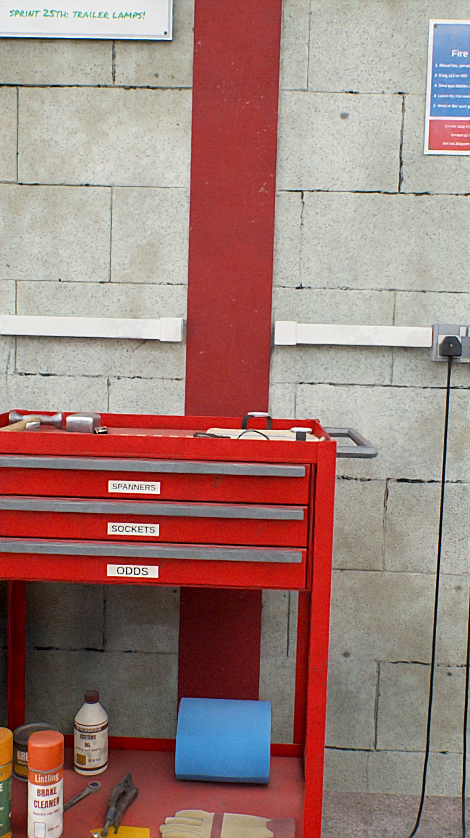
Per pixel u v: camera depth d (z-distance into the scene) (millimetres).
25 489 1436
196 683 2007
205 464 1400
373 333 1900
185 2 1881
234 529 1431
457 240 1907
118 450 1424
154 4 1869
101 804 1696
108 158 1915
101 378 1959
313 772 1458
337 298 1927
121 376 1957
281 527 1428
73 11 1876
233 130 1894
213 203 1909
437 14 1867
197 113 1893
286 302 1931
